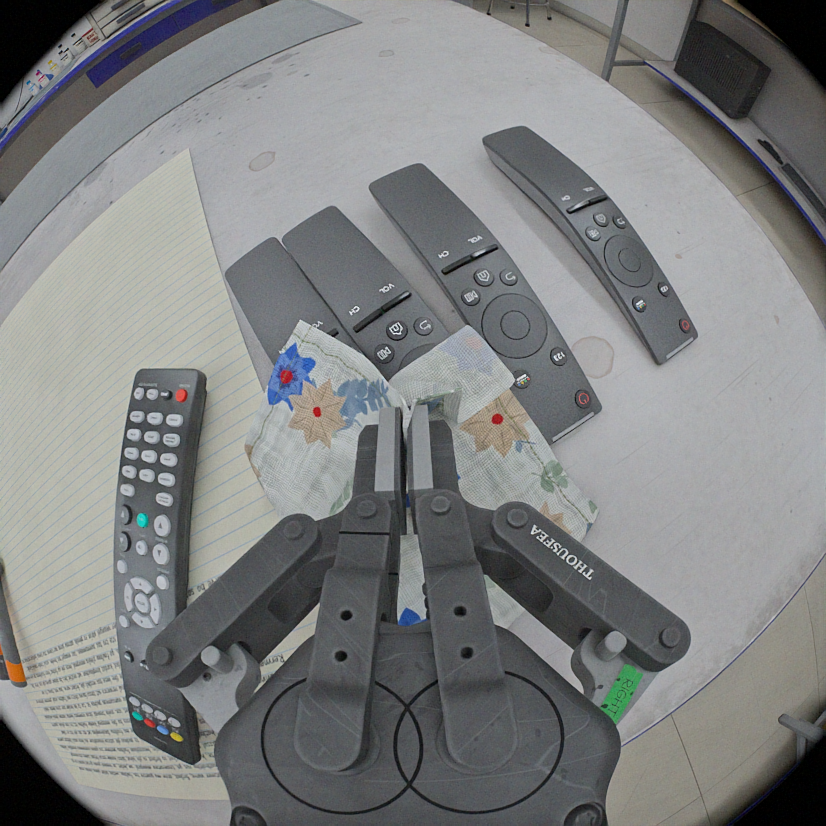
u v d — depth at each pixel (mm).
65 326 227
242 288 191
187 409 173
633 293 180
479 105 237
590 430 179
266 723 58
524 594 97
